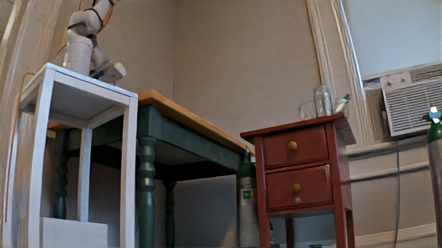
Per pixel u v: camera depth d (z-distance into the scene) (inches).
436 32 65.00
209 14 96.91
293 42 81.24
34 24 54.02
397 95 63.05
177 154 69.63
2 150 44.84
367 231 60.75
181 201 82.99
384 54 70.23
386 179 62.01
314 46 78.24
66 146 51.67
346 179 49.61
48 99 31.33
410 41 67.80
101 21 43.84
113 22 76.02
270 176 47.46
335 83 72.56
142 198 40.68
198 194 81.36
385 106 63.82
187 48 96.83
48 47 56.21
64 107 41.93
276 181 46.81
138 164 68.73
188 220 80.51
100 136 48.23
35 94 35.18
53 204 52.48
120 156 64.34
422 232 54.52
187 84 92.84
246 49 87.14
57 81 32.69
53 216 47.88
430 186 56.98
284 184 46.13
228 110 84.32
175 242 80.33
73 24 41.99
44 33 55.90
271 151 48.49
